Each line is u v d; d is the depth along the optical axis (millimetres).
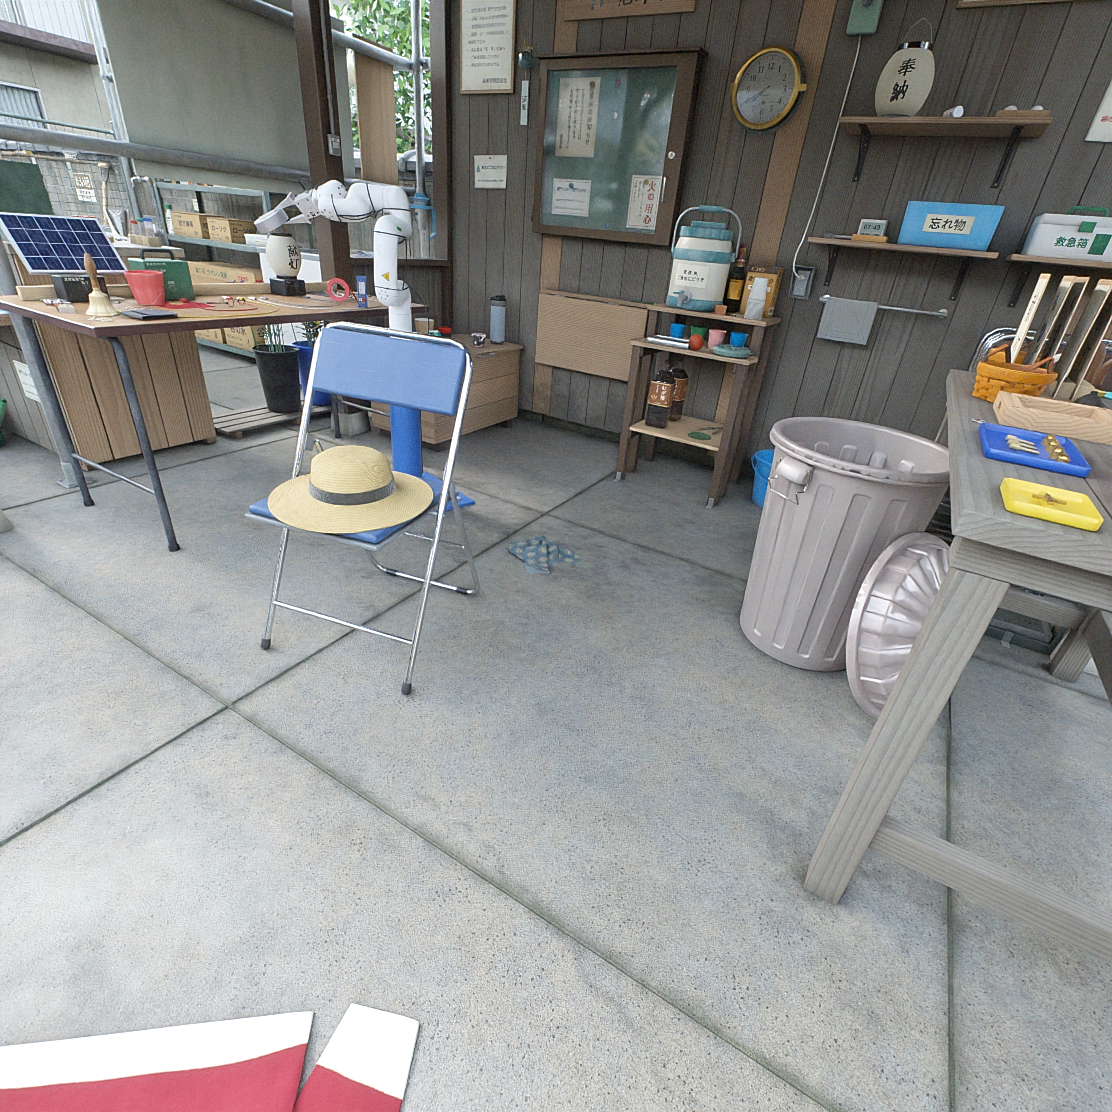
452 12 2850
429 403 1399
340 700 1418
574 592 1941
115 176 4679
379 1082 793
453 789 1223
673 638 1762
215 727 1312
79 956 898
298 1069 794
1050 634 1862
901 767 901
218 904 982
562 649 1668
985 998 958
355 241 3866
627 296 2947
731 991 934
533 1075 819
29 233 1751
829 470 1383
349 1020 852
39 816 1091
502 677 1542
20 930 922
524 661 1607
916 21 2056
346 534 1271
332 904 998
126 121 2177
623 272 2911
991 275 2213
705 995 926
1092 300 1322
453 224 3291
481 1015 876
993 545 682
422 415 2918
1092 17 1854
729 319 2471
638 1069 836
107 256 1896
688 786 1283
